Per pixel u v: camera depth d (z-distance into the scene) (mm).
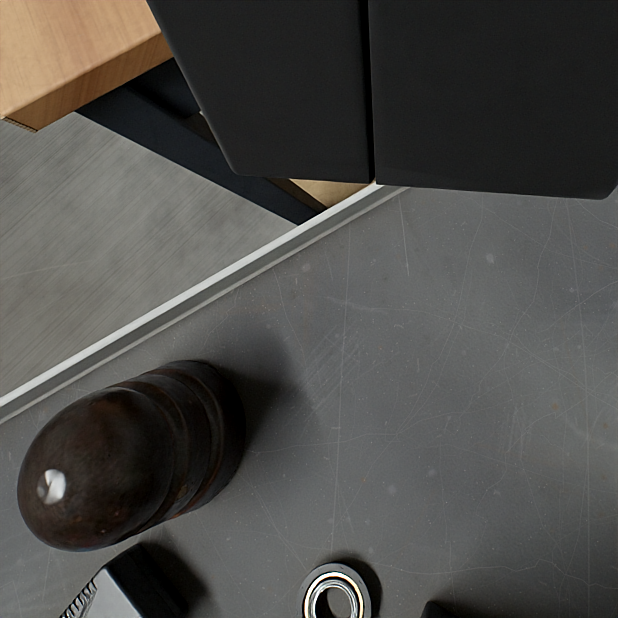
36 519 185
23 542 260
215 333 280
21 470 194
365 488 252
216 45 72
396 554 243
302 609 235
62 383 281
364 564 244
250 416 267
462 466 251
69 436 193
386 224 288
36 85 326
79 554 256
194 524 255
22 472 192
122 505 191
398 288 278
